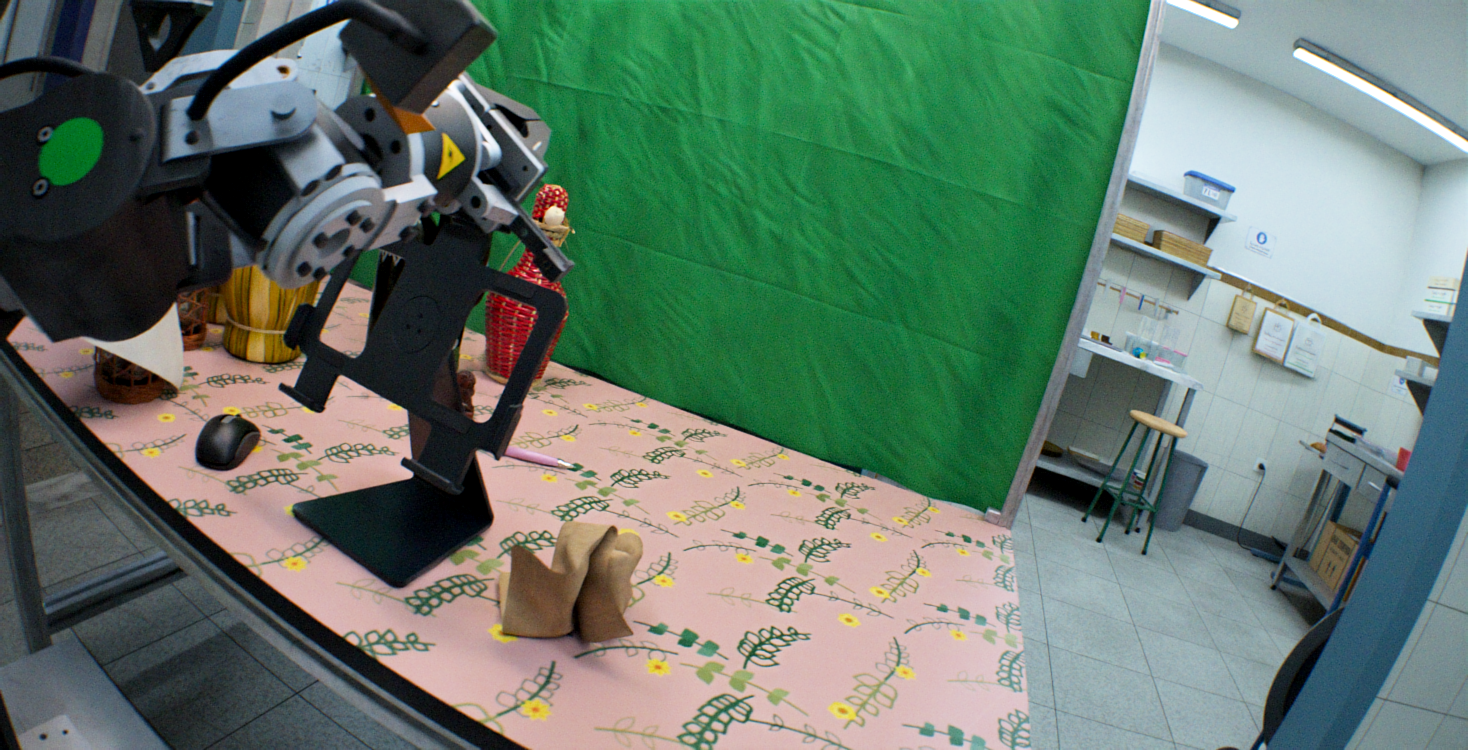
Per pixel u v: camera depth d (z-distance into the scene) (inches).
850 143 41.27
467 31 8.92
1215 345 156.13
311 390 21.62
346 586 19.32
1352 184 139.73
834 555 31.76
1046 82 37.86
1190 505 162.31
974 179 40.25
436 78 9.32
